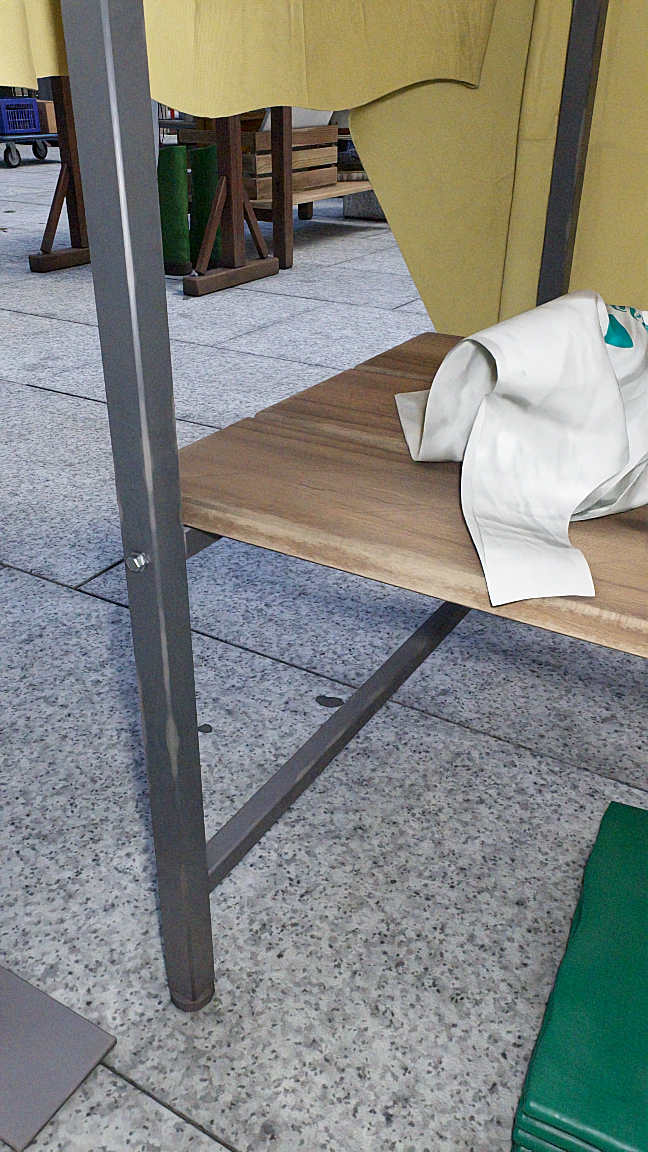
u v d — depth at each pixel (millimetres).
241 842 650
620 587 408
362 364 718
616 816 730
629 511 479
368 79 751
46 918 728
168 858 589
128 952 700
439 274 1088
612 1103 530
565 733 933
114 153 390
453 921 727
